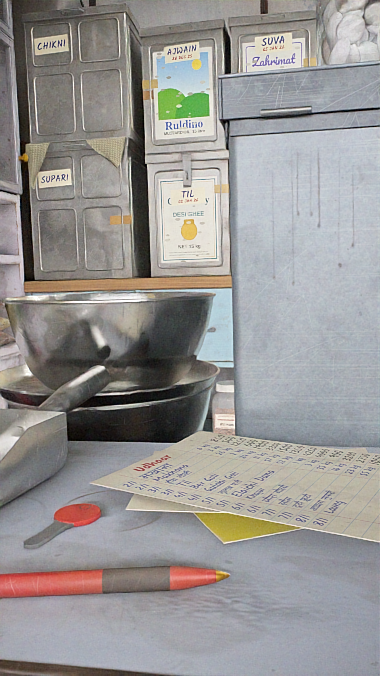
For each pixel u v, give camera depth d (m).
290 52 1.608
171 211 1.708
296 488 0.315
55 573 0.236
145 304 0.487
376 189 0.420
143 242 1.828
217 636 0.205
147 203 1.884
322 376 0.440
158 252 1.727
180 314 0.509
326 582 0.239
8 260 1.610
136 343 0.494
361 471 0.337
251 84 0.421
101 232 1.698
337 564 0.253
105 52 1.652
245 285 0.443
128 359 0.498
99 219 1.695
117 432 0.495
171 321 0.504
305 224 0.431
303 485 0.319
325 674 0.184
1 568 0.258
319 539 0.277
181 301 0.506
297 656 0.193
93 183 1.687
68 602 0.230
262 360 0.447
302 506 0.290
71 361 0.499
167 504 0.307
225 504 0.295
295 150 0.426
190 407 0.530
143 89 1.691
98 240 1.702
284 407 0.448
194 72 1.658
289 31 1.603
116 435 0.495
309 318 0.437
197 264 1.713
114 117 1.668
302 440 0.448
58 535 0.290
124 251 1.692
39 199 1.717
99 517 0.309
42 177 1.710
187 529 0.292
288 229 0.433
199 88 1.660
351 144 0.419
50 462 0.351
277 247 0.436
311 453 0.372
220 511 0.297
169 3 1.931
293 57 1.608
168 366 0.523
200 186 1.687
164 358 0.515
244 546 0.272
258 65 1.624
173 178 1.697
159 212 1.714
